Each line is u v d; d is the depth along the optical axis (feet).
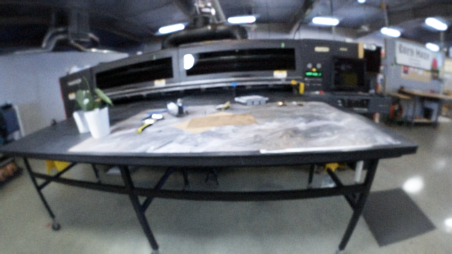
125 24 24.397
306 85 6.245
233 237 4.224
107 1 15.131
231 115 3.494
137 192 2.792
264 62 8.558
